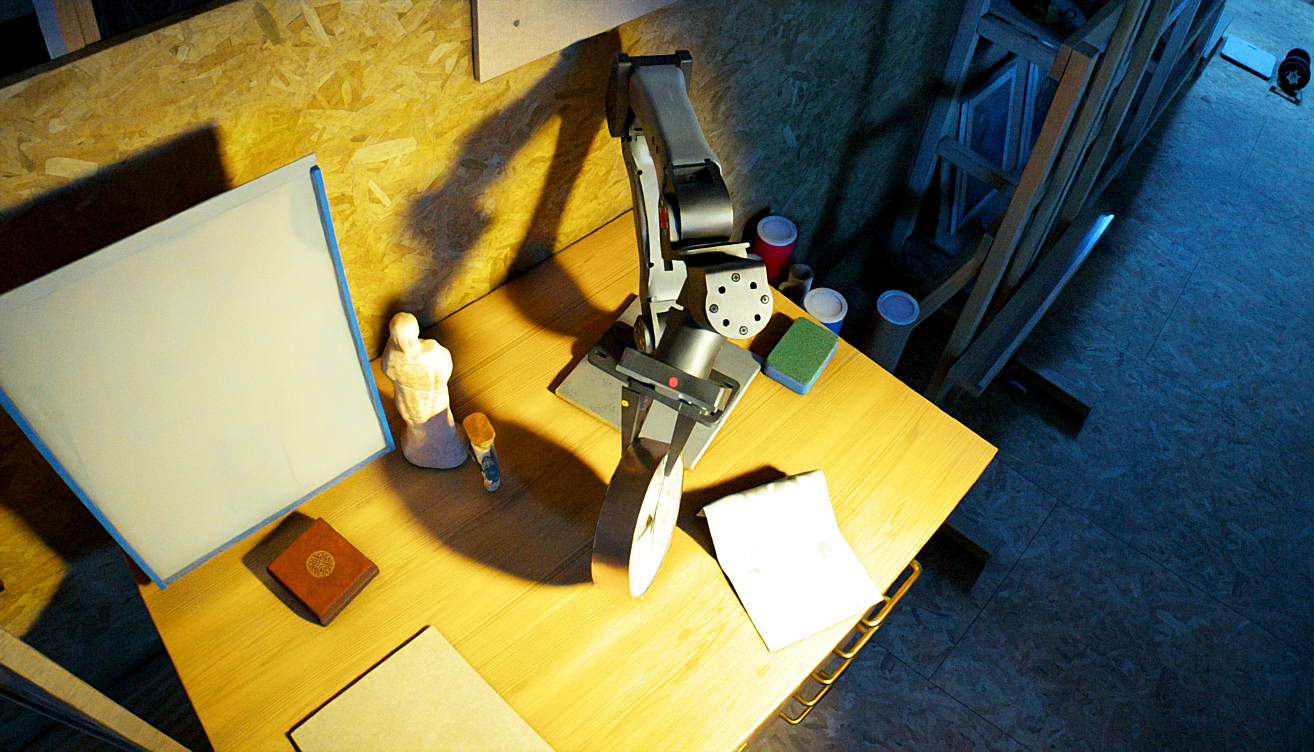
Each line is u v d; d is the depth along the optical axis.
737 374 1.070
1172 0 1.608
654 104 0.914
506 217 1.084
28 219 0.558
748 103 1.442
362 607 0.722
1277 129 3.484
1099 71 1.447
